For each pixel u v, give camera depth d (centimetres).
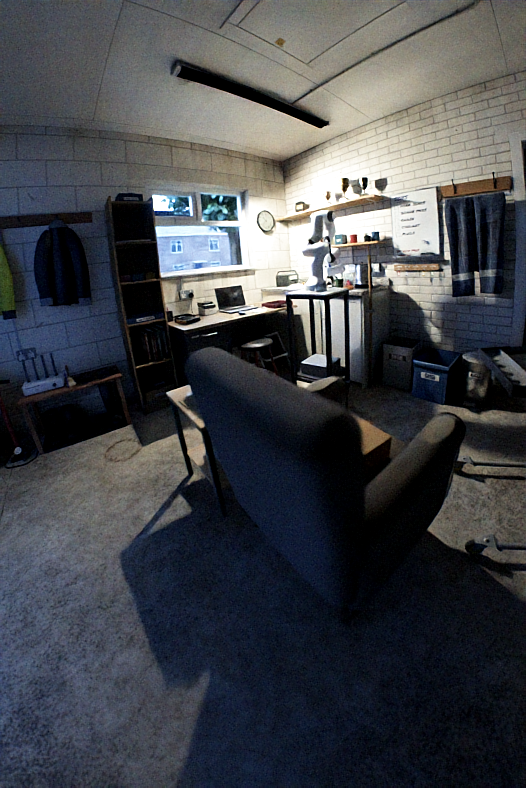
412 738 27.4
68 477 132.7
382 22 102.5
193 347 202.7
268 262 323.5
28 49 87.4
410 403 194.7
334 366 218.0
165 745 28.8
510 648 40.2
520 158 139.8
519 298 161.0
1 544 80.6
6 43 78.3
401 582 71.5
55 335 184.7
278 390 50.6
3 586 62.6
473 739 23.0
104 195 198.3
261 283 319.4
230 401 54.8
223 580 80.0
